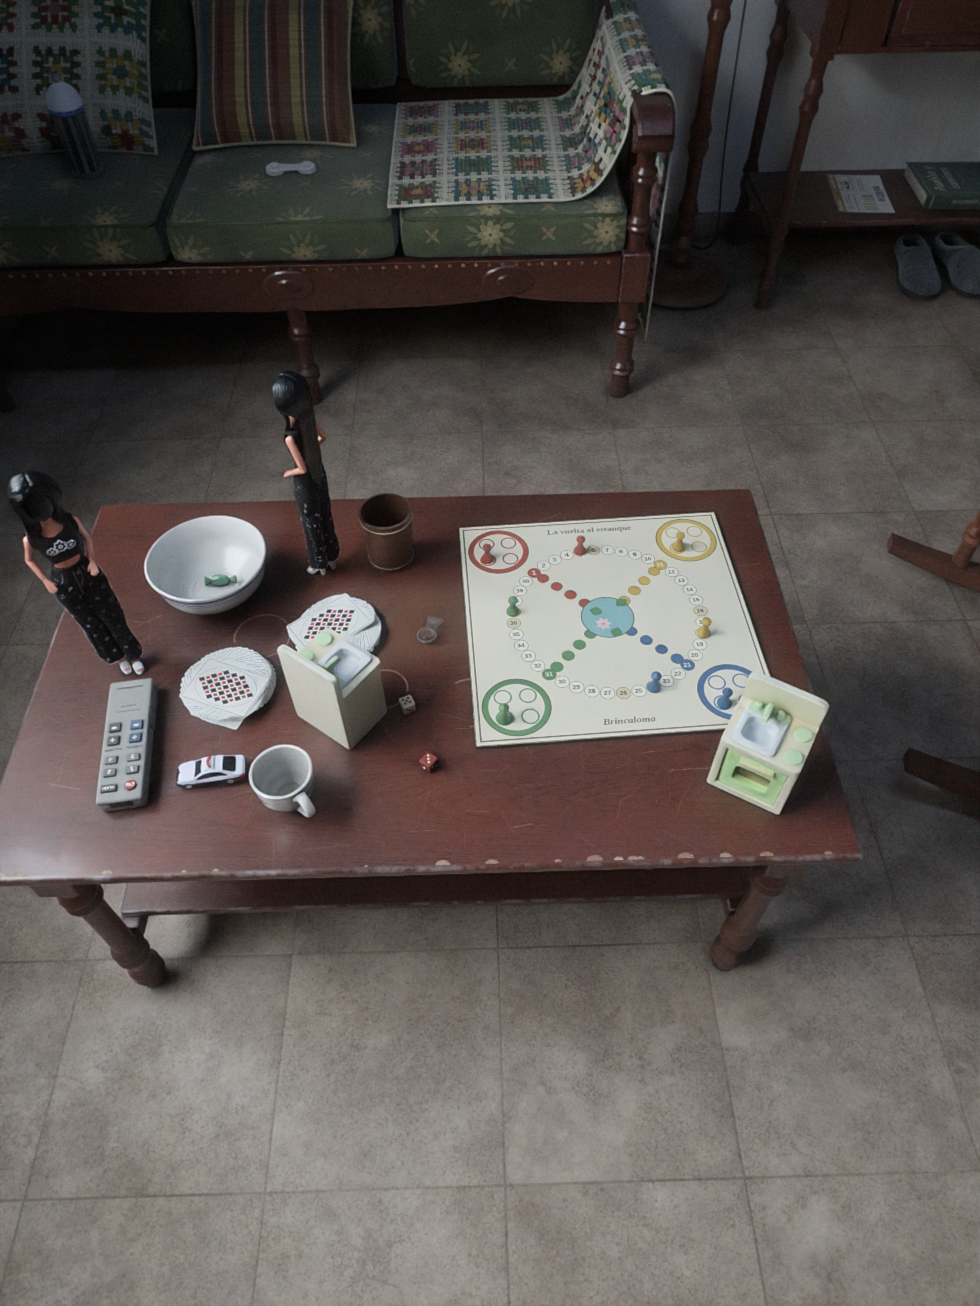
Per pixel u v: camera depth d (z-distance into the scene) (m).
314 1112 1.184
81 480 1.984
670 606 1.142
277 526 1.249
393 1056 1.227
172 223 1.811
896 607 1.726
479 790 0.984
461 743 1.022
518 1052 1.228
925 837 1.423
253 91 1.936
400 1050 1.231
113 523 1.257
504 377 2.208
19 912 1.361
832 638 1.679
